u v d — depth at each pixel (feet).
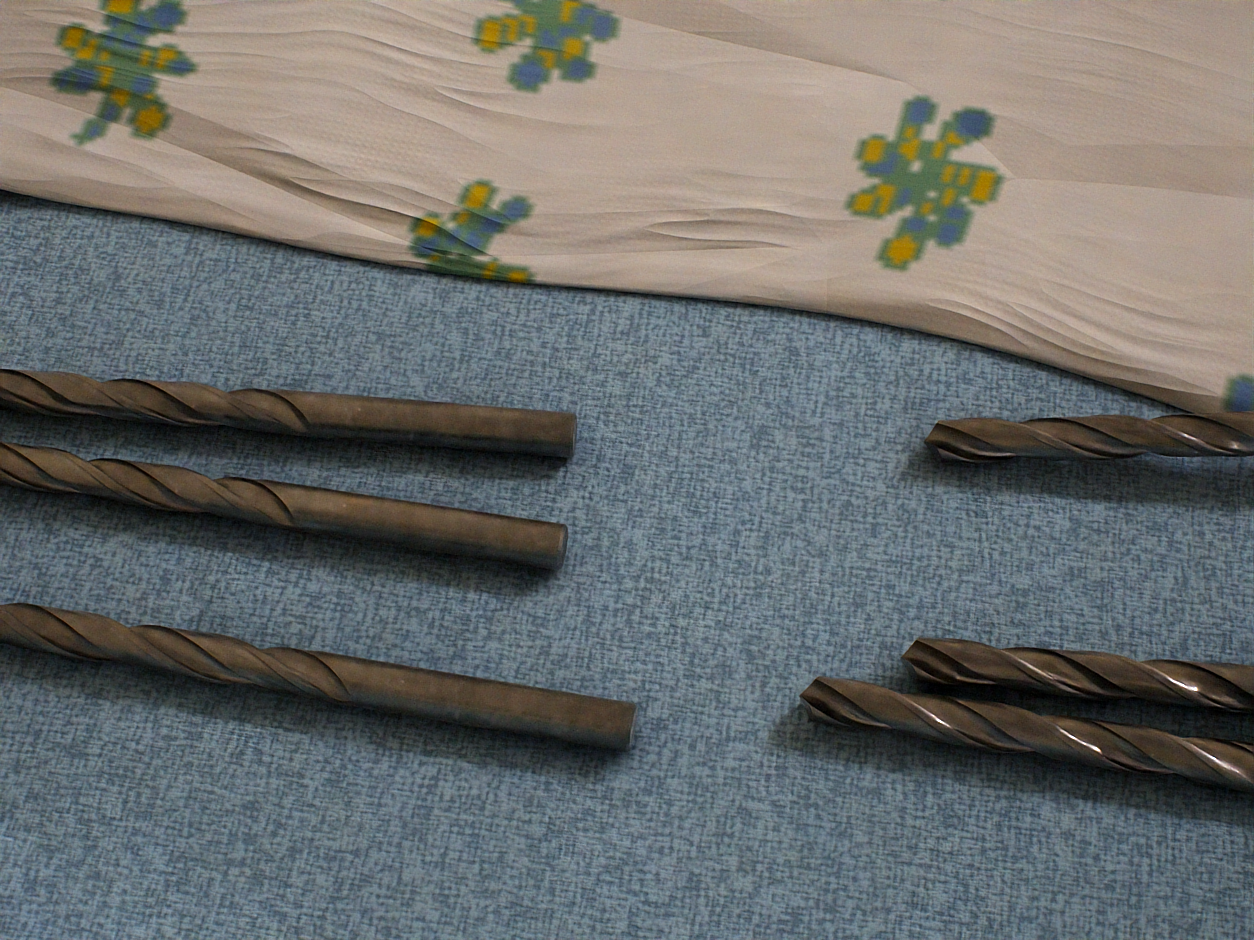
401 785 1.180
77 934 1.133
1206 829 1.164
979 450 1.286
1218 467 1.291
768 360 1.335
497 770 1.185
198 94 1.450
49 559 1.259
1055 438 1.273
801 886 1.148
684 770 1.185
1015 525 1.270
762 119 1.437
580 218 1.390
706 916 1.139
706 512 1.275
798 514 1.274
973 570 1.253
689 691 1.211
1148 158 1.419
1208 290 1.358
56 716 1.203
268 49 1.474
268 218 1.390
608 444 1.301
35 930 1.134
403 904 1.143
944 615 1.237
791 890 1.146
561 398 1.320
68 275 1.373
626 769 1.185
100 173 1.412
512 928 1.135
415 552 1.261
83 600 1.244
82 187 1.405
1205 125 1.436
